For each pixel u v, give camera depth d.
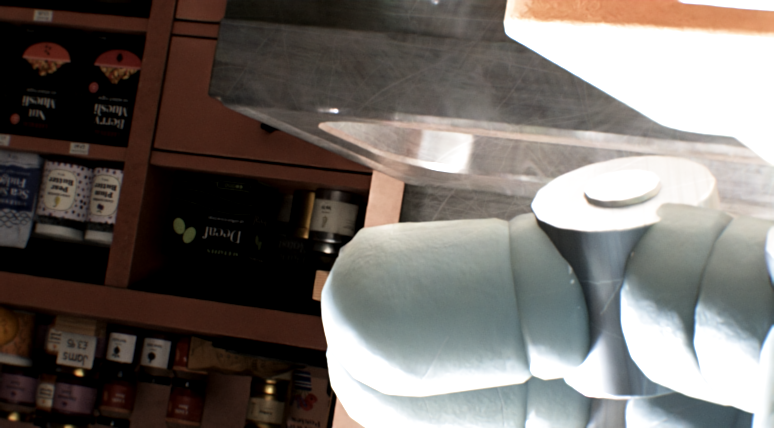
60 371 3.917
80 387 3.883
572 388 0.200
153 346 3.847
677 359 0.172
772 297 0.164
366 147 1.409
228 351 3.505
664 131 1.179
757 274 0.166
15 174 3.720
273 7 1.281
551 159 1.434
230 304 3.463
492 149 1.450
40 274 4.275
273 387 3.817
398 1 1.252
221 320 3.465
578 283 0.178
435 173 1.483
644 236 0.174
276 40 1.275
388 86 1.244
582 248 0.176
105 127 3.654
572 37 0.489
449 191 1.552
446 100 1.230
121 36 3.667
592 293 0.177
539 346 0.179
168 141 3.551
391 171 1.507
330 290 0.184
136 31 3.614
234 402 4.101
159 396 4.162
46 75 3.707
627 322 0.174
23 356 3.954
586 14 0.483
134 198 3.558
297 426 4.008
